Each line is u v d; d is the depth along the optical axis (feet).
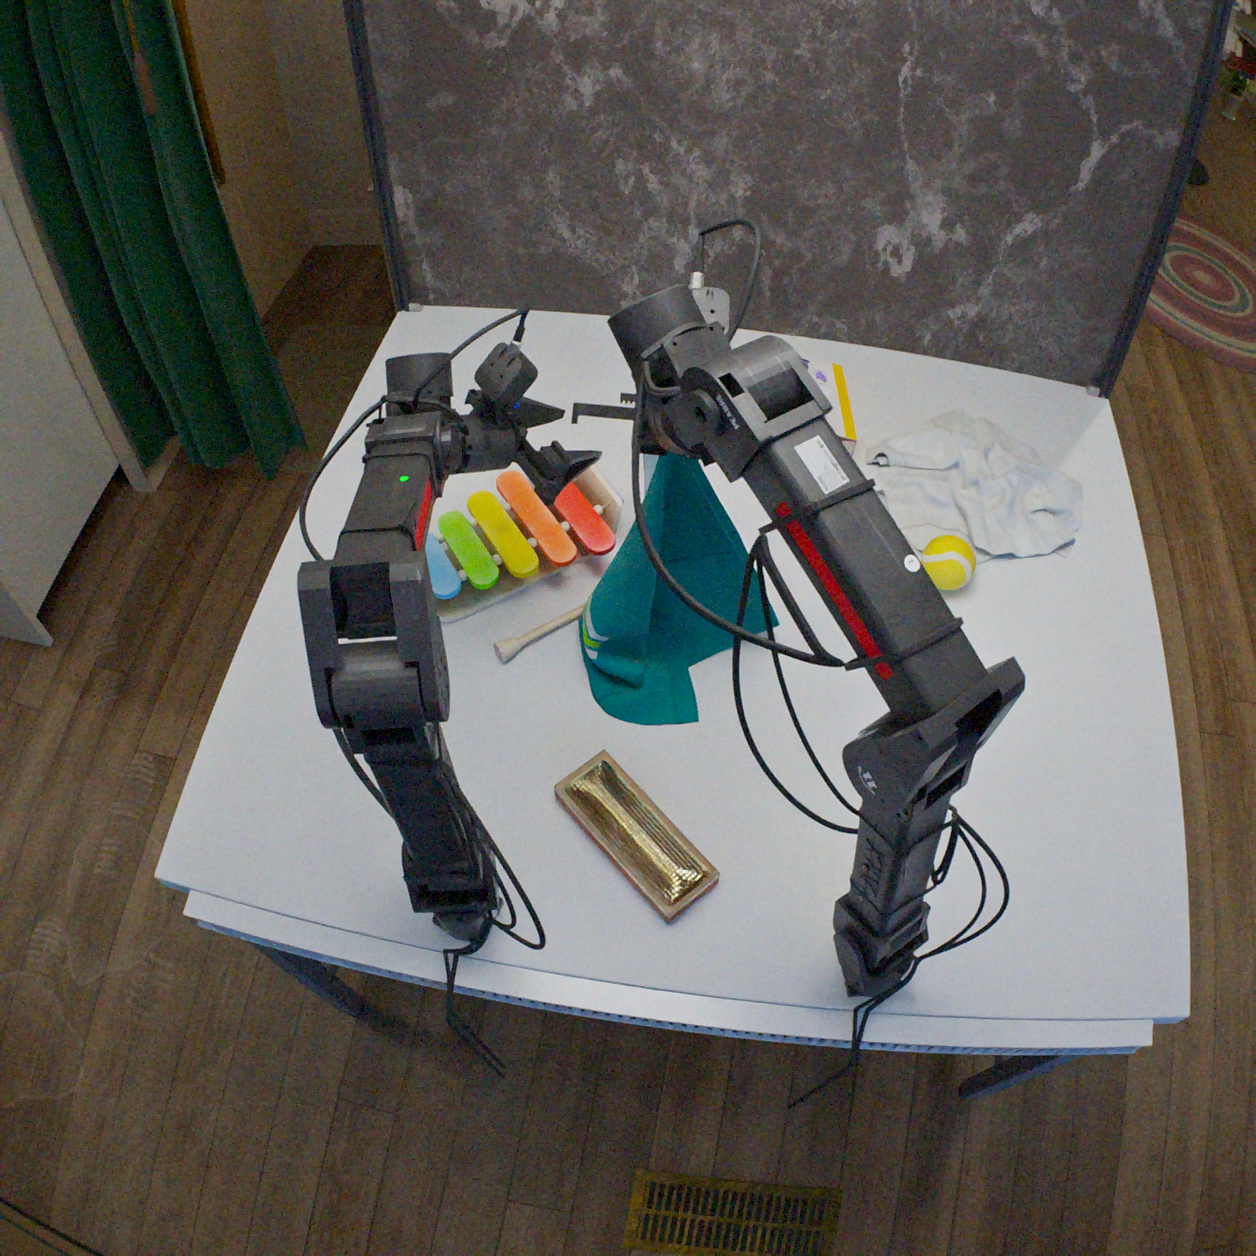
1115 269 3.816
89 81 4.047
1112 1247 4.045
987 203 3.727
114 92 4.236
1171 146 3.173
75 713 6.206
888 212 3.899
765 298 4.452
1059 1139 4.512
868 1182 4.486
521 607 3.706
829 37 3.222
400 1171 4.562
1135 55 2.866
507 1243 4.337
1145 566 3.794
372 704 2.025
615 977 2.911
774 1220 4.390
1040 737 3.348
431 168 4.072
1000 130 3.397
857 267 4.191
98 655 6.489
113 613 6.705
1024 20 2.913
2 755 5.996
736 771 3.310
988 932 2.944
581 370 4.466
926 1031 2.777
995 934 2.938
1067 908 2.970
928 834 2.162
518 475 3.828
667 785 3.286
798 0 3.102
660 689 3.435
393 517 2.160
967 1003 2.810
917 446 4.076
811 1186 4.497
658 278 4.461
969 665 1.790
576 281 4.551
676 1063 4.942
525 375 2.795
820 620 3.654
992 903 3.001
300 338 8.427
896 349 4.550
